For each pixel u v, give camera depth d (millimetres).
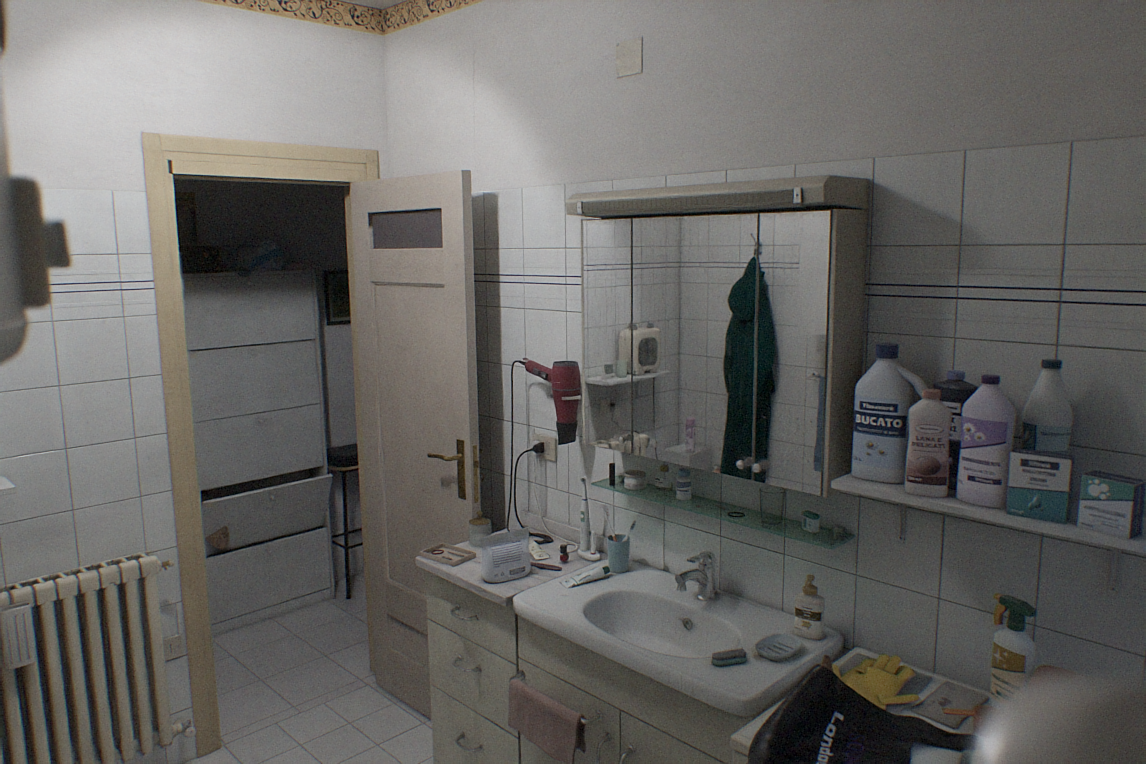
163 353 2802
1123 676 242
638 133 2415
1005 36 1699
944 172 1811
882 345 1824
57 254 699
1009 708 237
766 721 1640
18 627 2429
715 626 2220
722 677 1904
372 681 3563
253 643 3917
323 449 4285
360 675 3614
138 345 2751
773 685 1863
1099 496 1510
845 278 1897
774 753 1584
